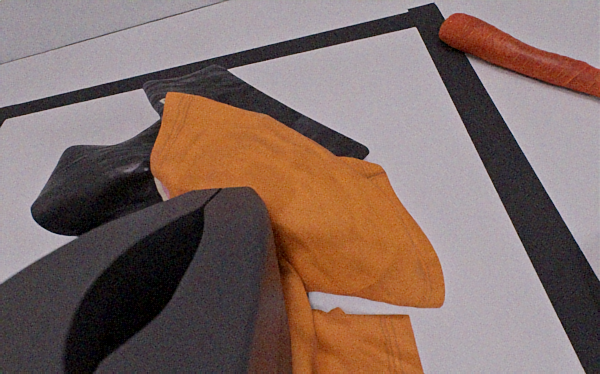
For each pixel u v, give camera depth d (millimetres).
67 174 214
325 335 152
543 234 156
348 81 249
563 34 220
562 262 148
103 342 50
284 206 122
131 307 58
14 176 295
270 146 150
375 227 134
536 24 231
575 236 152
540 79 201
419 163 195
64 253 57
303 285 131
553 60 188
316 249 130
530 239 156
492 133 193
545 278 146
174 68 324
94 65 373
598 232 151
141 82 326
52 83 376
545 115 190
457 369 137
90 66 374
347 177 143
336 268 132
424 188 185
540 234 156
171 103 173
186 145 163
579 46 211
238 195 89
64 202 198
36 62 420
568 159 173
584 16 223
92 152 229
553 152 177
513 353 135
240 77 288
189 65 320
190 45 341
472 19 213
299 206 125
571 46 213
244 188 98
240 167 129
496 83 212
